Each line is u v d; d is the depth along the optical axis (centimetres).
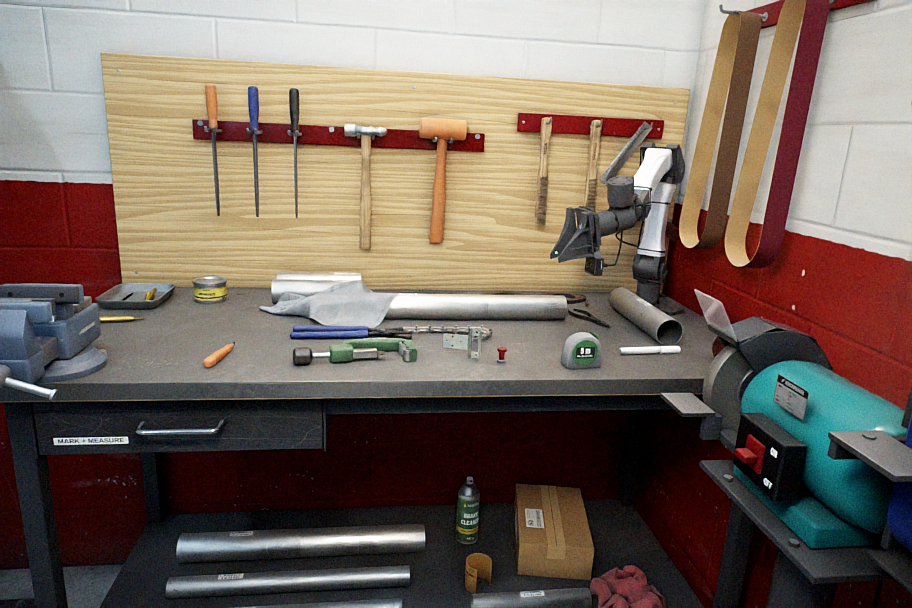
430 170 172.9
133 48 157.0
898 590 108.3
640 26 172.4
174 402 116.1
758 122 133.6
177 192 165.5
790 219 137.1
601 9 169.8
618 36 172.3
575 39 171.0
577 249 139.9
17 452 114.6
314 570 162.1
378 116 167.3
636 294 176.0
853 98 119.5
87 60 156.4
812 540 86.6
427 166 172.5
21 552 188.8
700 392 125.1
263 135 163.5
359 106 165.9
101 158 162.8
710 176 169.6
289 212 170.8
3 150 159.2
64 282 169.8
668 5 171.9
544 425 201.5
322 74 162.6
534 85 170.6
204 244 170.0
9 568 189.7
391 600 153.0
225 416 118.2
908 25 107.4
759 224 148.0
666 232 182.0
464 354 131.0
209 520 187.8
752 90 151.3
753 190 138.6
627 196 139.3
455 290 183.3
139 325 139.0
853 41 119.7
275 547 169.8
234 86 160.5
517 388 119.4
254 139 159.4
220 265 172.1
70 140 160.7
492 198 177.4
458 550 180.0
